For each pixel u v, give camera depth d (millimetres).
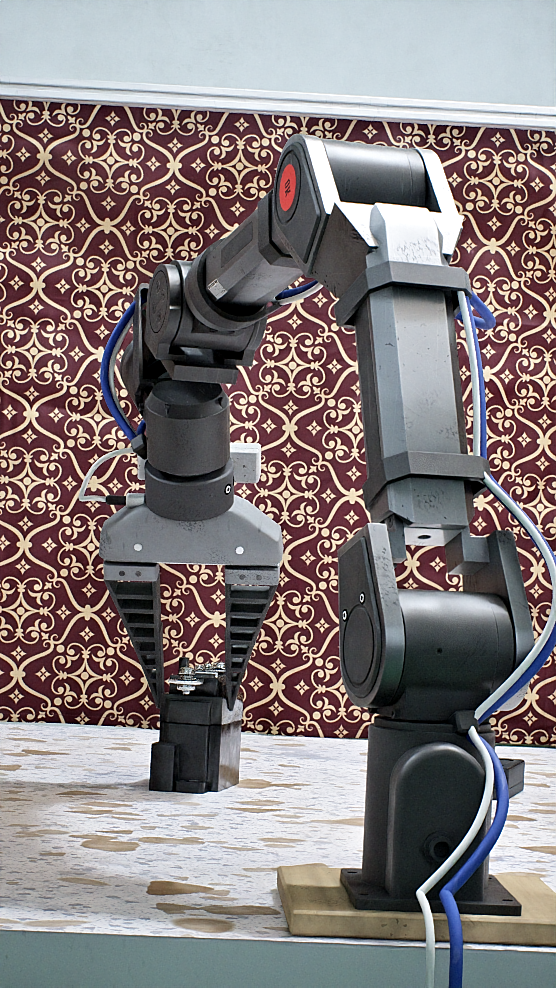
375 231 1135
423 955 992
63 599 2115
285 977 989
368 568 1060
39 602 2108
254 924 1029
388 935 1004
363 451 2114
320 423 2114
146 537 1528
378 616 1046
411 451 1087
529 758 1984
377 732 1063
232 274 1353
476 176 2127
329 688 2102
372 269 1126
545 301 2141
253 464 1571
